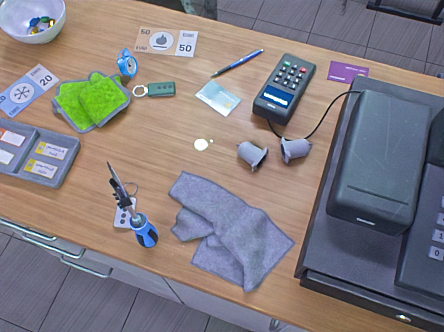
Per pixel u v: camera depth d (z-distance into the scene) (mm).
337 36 2190
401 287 617
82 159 838
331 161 709
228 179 813
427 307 605
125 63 887
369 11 2261
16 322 1608
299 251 749
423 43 2158
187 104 890
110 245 761
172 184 811
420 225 618
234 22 2247
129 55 951
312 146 822
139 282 1348
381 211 597
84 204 796
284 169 820
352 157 633
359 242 648
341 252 642
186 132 860
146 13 1005
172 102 893
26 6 975
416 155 633
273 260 741
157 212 787
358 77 783
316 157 830
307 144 805
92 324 1600
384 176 619
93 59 948
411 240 614
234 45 957
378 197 605
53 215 788
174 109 885
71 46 966
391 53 2135
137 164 831
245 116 874
